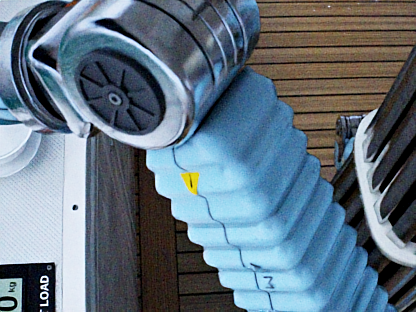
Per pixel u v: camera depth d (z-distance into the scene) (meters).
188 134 0.304
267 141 0.333
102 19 0.278
